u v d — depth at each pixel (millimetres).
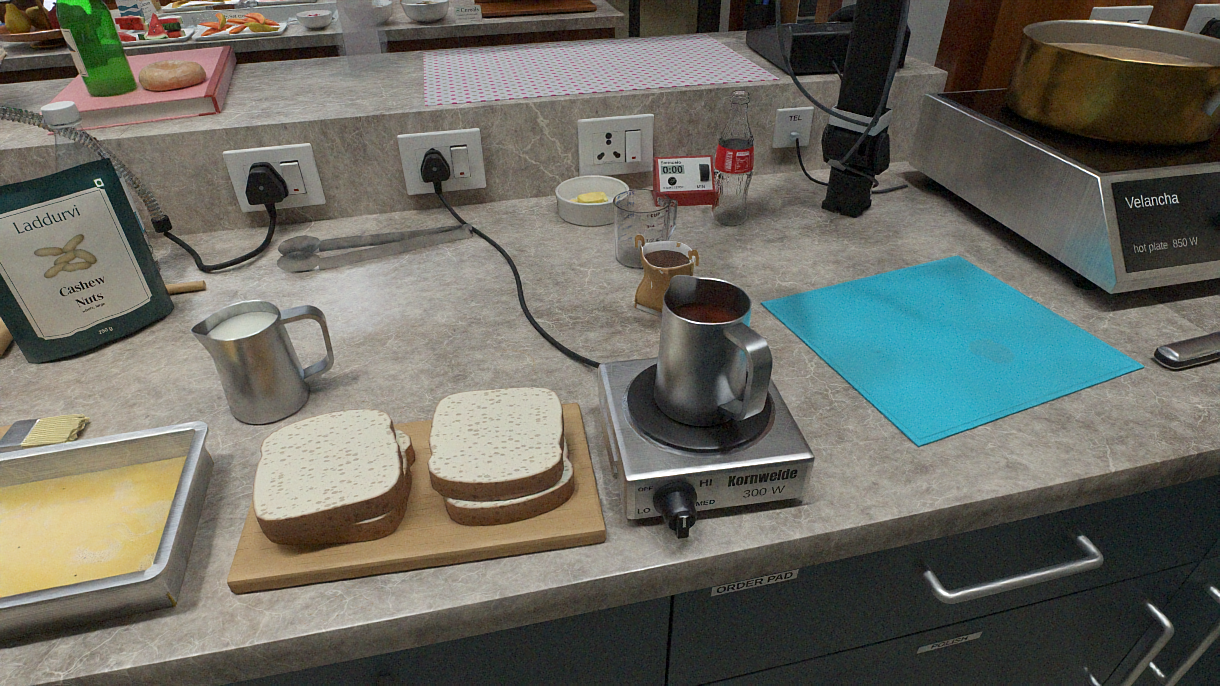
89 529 514
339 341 737
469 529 510
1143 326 744
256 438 615
